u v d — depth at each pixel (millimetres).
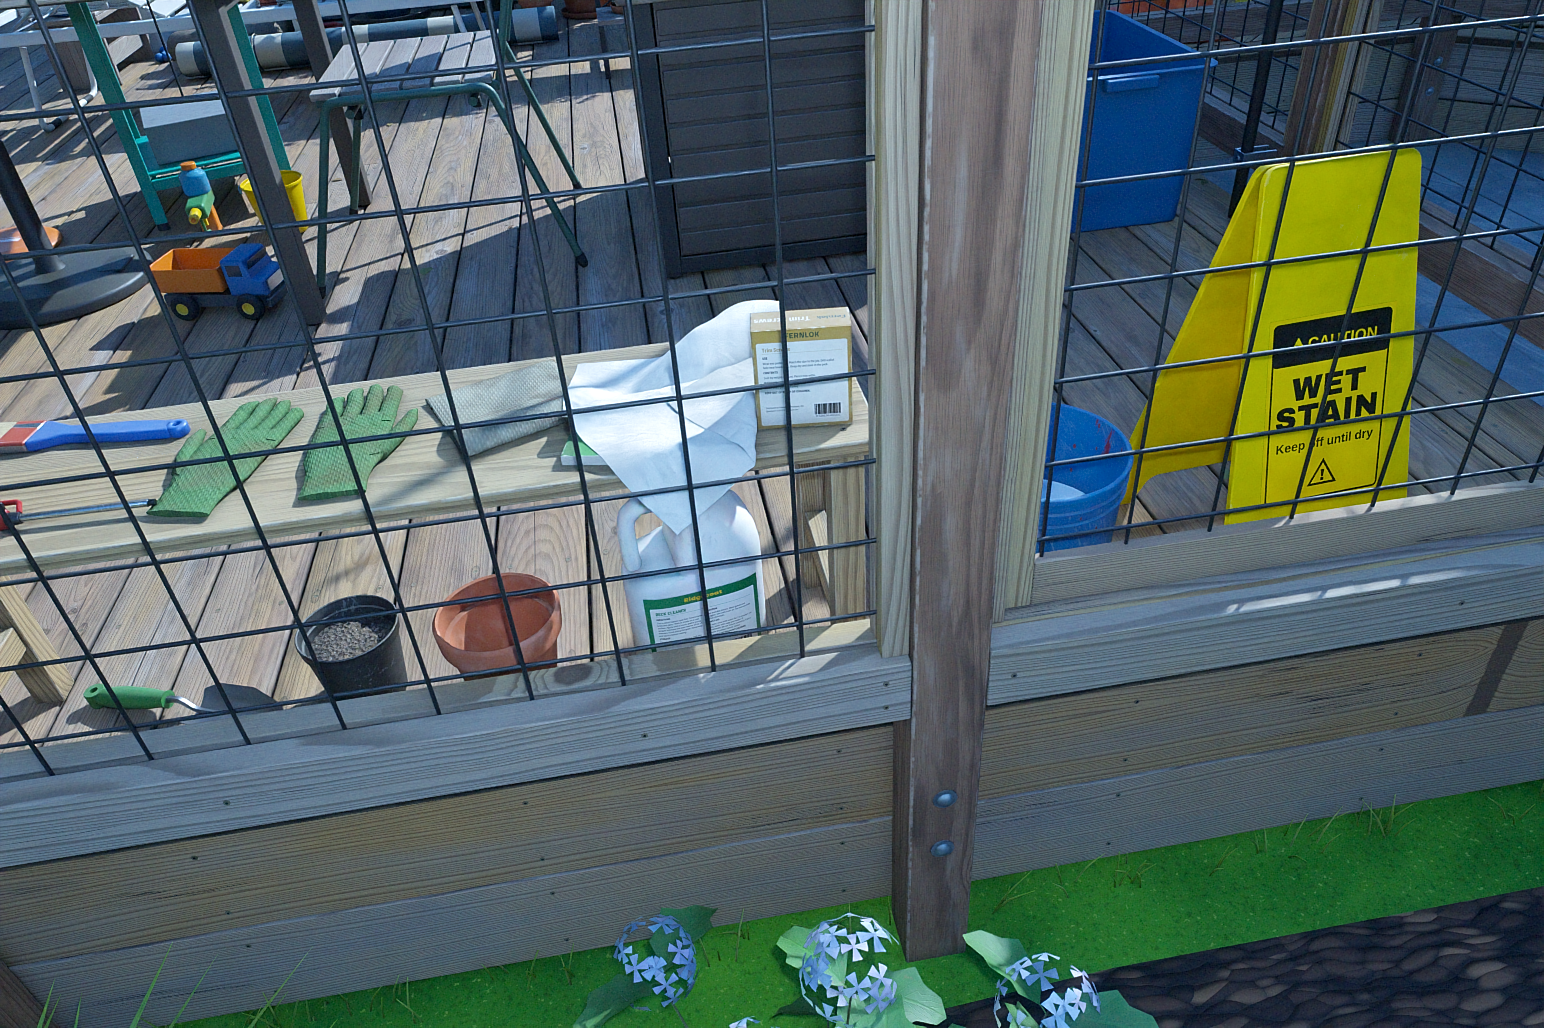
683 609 1356
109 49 4279
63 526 1111
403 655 1453
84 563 1084
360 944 1480
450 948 1517
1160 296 2265
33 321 867
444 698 1201
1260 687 1464
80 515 1126
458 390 1278
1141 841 1632
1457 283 2000
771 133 872
